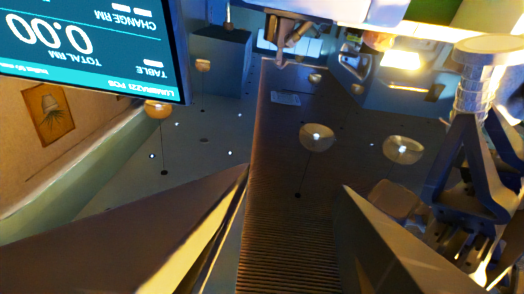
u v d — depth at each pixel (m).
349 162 4.854
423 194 0.208
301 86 9.032
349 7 0.158
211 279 2.401
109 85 0.383
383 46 0.499
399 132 6.637
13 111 1.904
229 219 0.063
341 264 0.061
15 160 1.978
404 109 8.010
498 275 0.180
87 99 2.664
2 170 1.872
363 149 5.440
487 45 0.148
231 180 0.057
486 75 0.154
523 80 0.229
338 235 0.066
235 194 0.062
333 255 2.941
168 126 4.758
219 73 6.292
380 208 0.285
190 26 5.877
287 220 3.274
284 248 2.901
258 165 4.255
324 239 3.116
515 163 0.194
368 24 0.167
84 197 2.865
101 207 2.922
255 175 3.988
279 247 2.921
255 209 3.346
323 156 4.887
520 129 6.431
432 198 0.204
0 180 1.869
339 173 4.456
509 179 0.205
